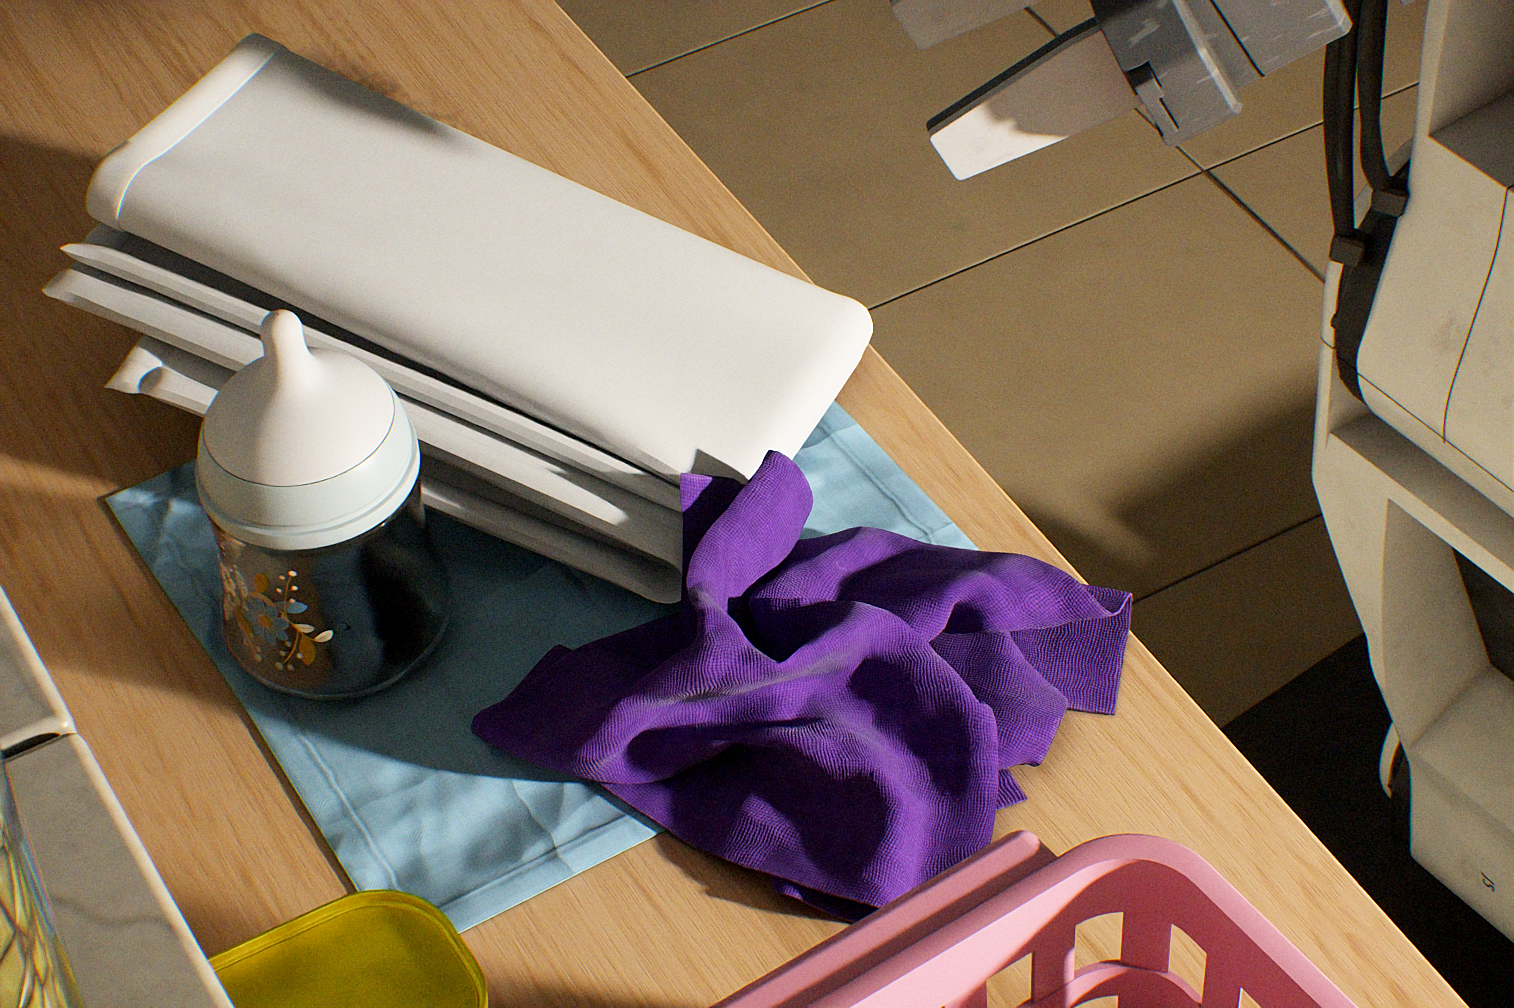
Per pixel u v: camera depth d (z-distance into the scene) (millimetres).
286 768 938
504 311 1001
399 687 959
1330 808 1730
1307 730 1770
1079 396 2221
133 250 1035
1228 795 915
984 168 969
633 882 904
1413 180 1257
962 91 2470
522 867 908
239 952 788
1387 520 1380
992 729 916
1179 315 2275
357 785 932
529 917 896
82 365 1071
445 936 791
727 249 1043
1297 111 2435
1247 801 913
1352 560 1418
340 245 1006
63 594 994
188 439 1042
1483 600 1451
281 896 905
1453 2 1201
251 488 900
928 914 791
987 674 942
